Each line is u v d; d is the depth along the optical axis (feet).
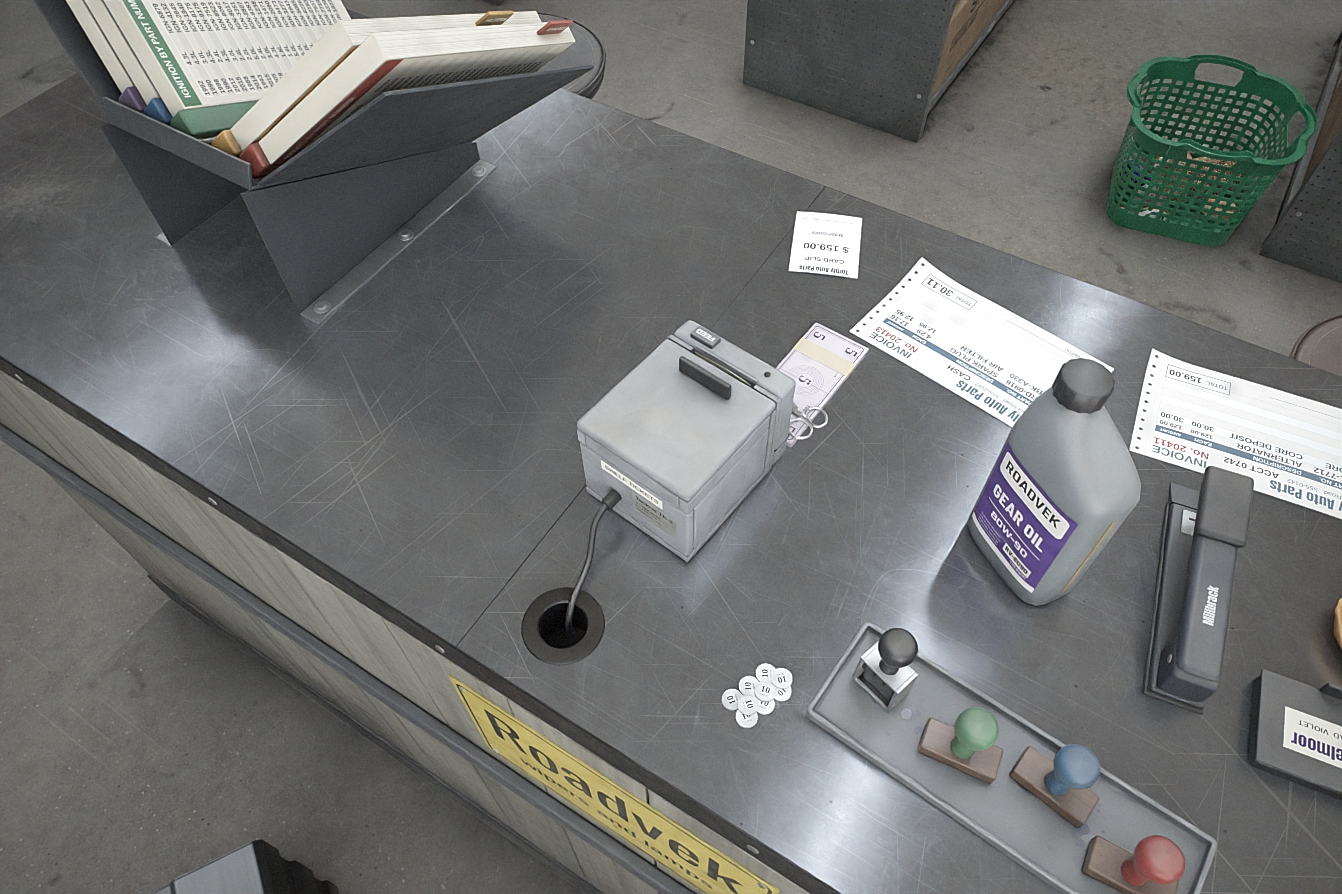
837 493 2.893
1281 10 10.569
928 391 3.131
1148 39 10.250
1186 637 2.412
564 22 3.144
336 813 5.480
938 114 9.480
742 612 2.657
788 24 9.043
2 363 3.331
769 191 3.758
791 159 9.075
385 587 2.718
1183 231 8.232
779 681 2.524
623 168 3.857
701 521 2.640
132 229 3.668
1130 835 2.276
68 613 6.272
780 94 9.680
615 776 2.637
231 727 5.794
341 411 3.111
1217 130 8.545
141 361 3.254
